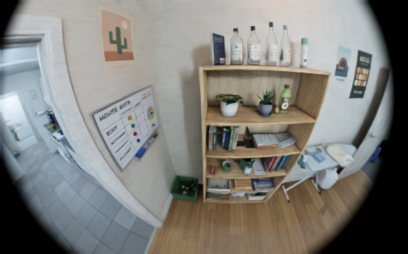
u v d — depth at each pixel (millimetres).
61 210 593
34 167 974
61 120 282
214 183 1102
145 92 848
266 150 747
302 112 655
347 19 370
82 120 344
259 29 685
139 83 786
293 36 630
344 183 635
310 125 577
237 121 672
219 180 1134
